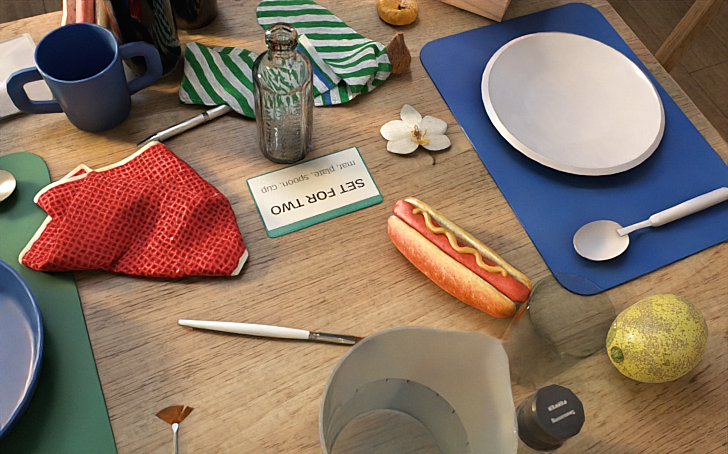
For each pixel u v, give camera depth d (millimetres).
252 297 606
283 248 634
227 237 619
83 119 662
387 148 700
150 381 560
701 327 549
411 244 605
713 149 735
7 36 742
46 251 602
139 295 598
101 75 617
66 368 557
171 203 621
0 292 579
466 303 602
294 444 543
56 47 650
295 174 677
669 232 674
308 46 747
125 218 610
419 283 626
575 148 707
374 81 738
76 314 582
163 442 536
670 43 1166
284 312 601
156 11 647
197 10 738
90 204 608
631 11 1948
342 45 772
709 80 1830
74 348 566
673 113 757
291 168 680
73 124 682
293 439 545
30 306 553
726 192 689
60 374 554
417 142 697
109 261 598
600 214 679
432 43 784
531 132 712
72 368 558
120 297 596
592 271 644
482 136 719
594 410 578
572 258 650
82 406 543
